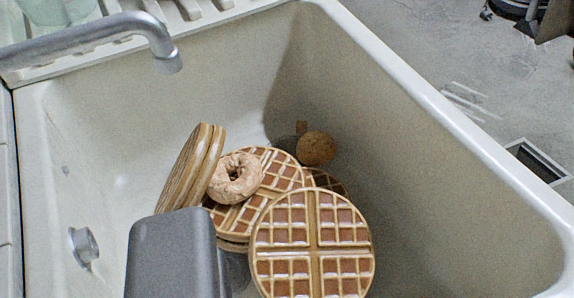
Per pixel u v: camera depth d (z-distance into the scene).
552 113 1.725
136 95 0.769
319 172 0.769
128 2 0.793
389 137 0.685
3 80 0.684
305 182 0.713
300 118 0.911
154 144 0.847
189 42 0.748
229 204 0.703
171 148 0.863
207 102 0.837
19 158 0.583
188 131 0.861
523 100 1.784
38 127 0.617
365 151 0.788
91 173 0.767
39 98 0.663
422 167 0.627
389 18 2.248
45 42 0.352
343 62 0.742
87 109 0.748
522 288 0.524
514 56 1.959
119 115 0.780
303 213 0.641
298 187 0.707
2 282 0.453
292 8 0.786
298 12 0.790
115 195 0.817
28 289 0.460
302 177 0.717
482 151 0.513
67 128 0.723
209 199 0.715
